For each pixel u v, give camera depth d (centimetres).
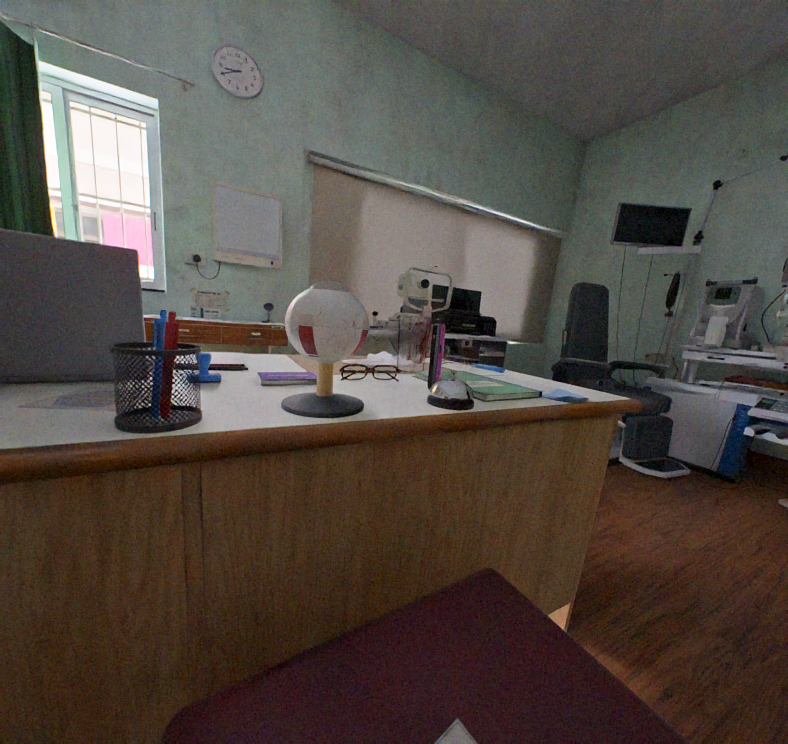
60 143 176.4
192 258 202.7
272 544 43.6
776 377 226.0
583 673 36.7
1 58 144.2
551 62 242.2
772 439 183.5
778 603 109.5
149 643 38.9
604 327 248.4
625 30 212.1
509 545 69.4
